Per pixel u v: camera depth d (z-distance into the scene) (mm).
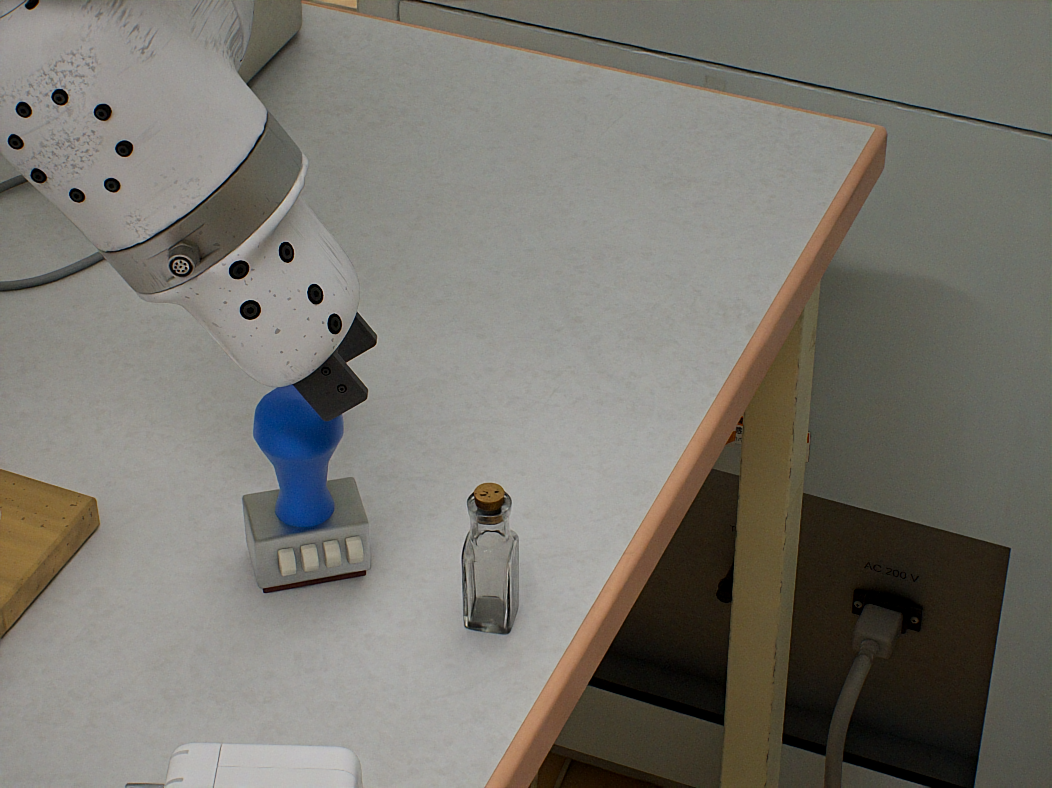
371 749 937
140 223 851
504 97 1296
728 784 1545
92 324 1145
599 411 1094
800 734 1835
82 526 1020
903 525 1715
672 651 1877
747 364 1122
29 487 1031
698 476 1082
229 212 854
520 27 1551
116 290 1165
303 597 1002
